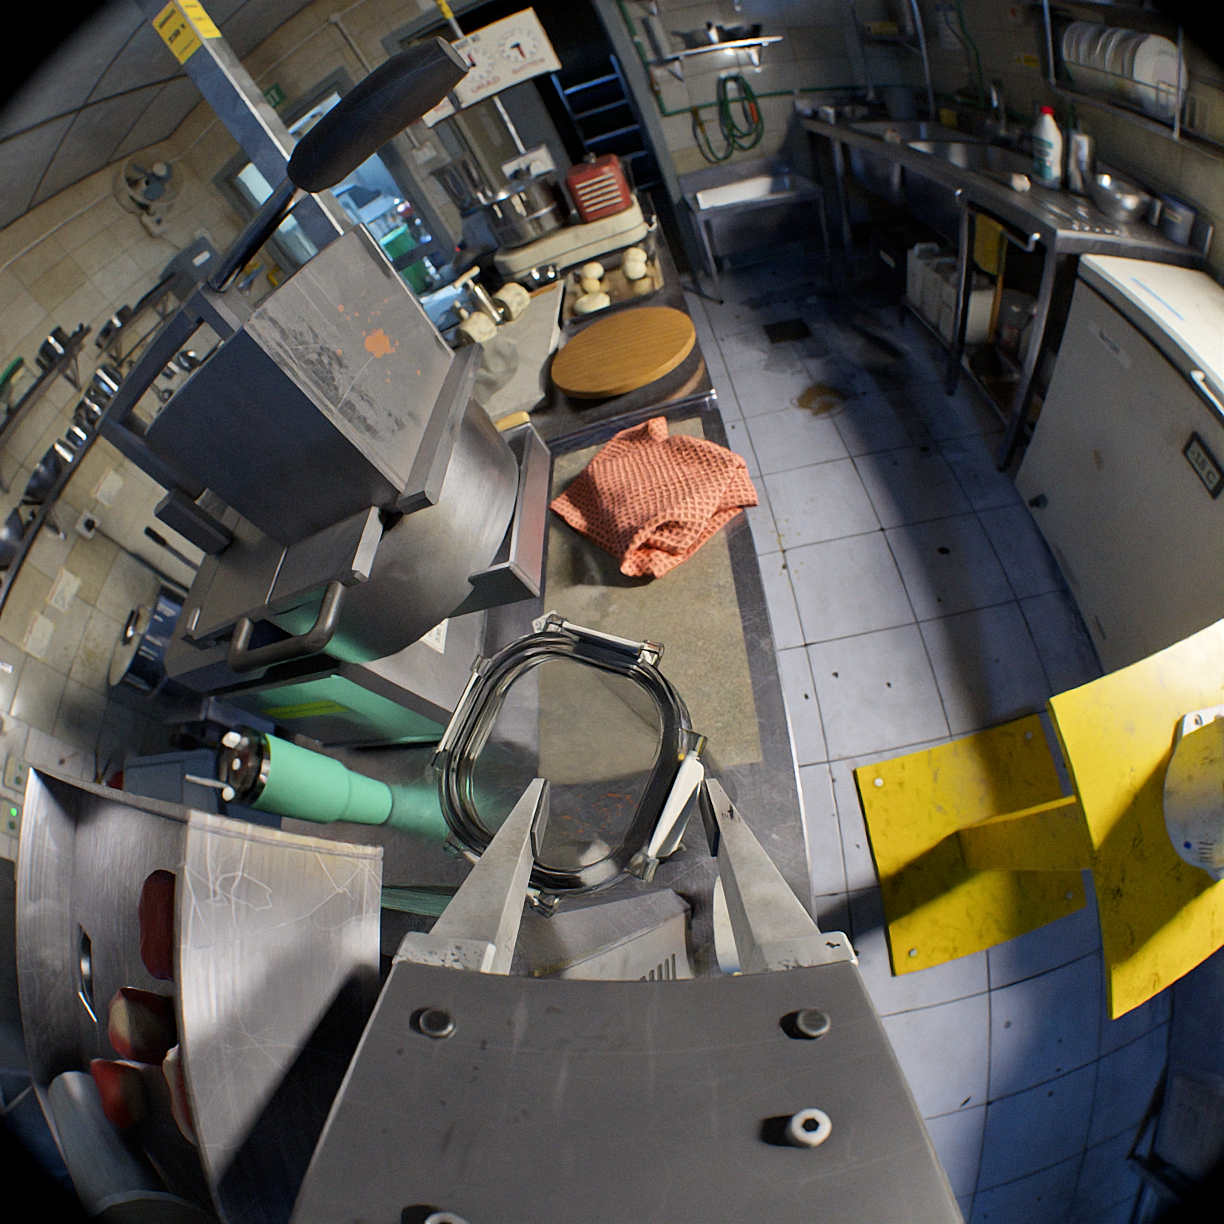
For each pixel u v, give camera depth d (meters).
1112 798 0.288
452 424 0.257
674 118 1.649
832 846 1.030
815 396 1.722
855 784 1.080
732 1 1.009
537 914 0.172
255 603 0.247
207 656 0.316
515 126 2.291
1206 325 0.375
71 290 0.827
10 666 0.745
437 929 0.097
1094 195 0.542
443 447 0.246
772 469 1.619
